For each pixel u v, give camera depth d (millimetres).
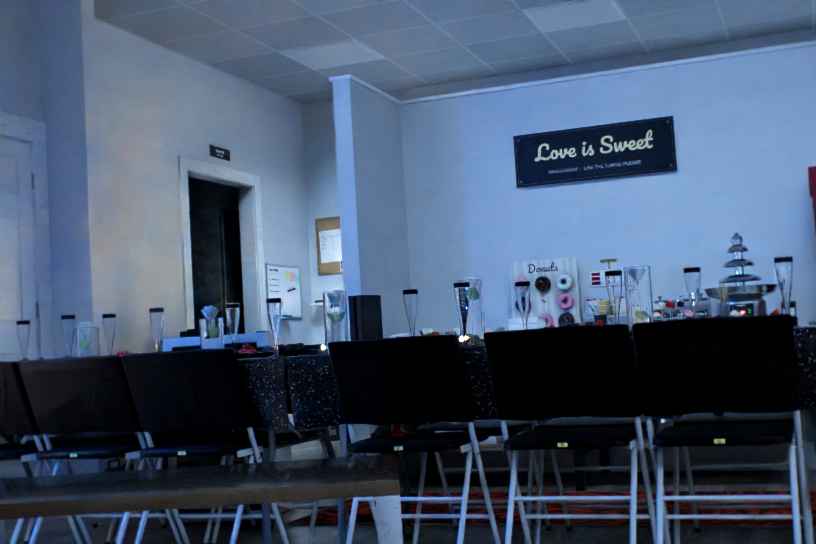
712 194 5723
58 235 6162
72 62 6176
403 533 4313
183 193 7549
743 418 3597
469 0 6856
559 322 5865
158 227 7257
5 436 4981
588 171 5940
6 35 6001
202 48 7573
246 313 8511
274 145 8950
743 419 3559
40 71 6247
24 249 6005
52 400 3935
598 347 3186
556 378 3261
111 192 6796
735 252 5294
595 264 5934
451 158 6263
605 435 3282
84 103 6133
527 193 6090
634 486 3218
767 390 3070
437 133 6301
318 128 9424
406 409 3466
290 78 8546
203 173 7825
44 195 6168
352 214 5665
